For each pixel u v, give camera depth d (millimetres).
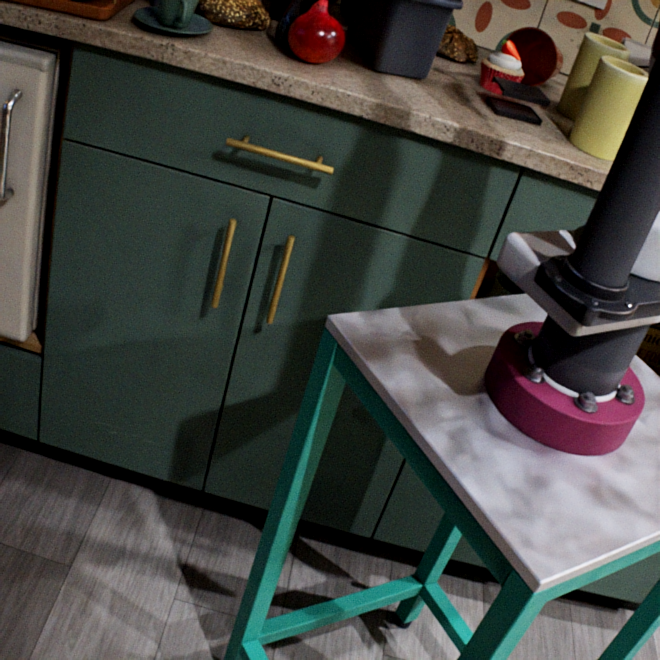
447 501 778
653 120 617
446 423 822
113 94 1138
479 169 1129
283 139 1143
